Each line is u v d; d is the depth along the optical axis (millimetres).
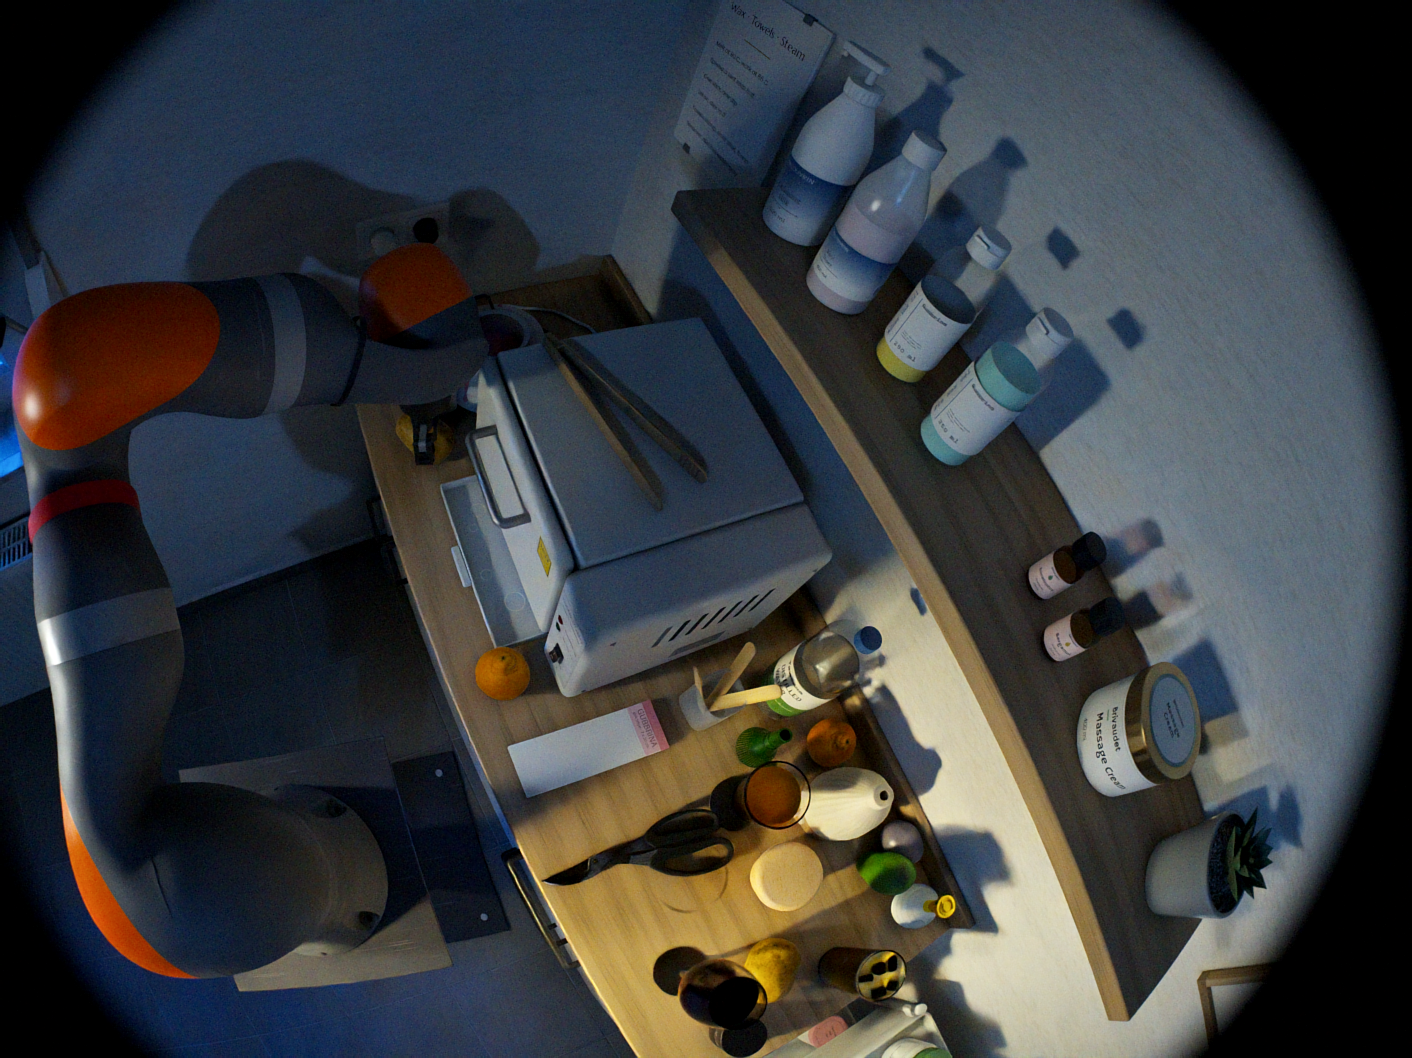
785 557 745
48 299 550
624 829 833
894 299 616
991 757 744
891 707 904
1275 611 372
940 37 464
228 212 704
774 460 800
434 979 1341
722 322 978
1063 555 480
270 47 515
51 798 1155
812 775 929
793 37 611
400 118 732
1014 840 731
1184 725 396
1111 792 424
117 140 478
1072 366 510
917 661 829
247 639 1578
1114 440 494
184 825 360
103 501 383
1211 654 442
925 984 995
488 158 879
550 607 779
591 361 795
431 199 899
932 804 872
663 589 691
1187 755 384
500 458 787
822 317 571
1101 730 425
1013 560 510
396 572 1785
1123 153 372
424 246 631
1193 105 290
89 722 322
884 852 852
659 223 1032
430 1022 1280
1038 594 492
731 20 678
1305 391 305
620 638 670
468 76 721
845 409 527
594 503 714
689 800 872
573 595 670
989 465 549
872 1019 911
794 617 1030
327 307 527
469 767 1618
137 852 327
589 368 765
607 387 764
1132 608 519
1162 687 404
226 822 383
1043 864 688
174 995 1059
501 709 861
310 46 549
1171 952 385
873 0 501
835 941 823
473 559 937
